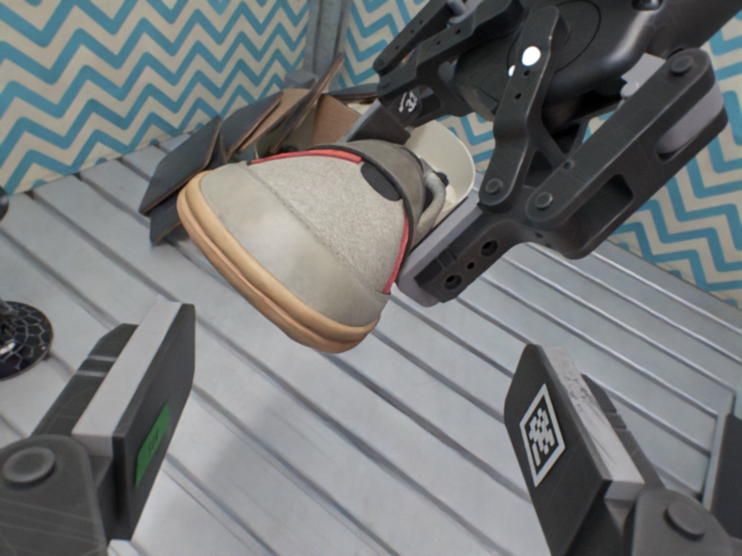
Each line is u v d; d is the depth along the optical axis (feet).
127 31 1.661
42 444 0.220
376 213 0.490
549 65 0.542
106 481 0.235
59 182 1.722
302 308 0.369
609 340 1.736
